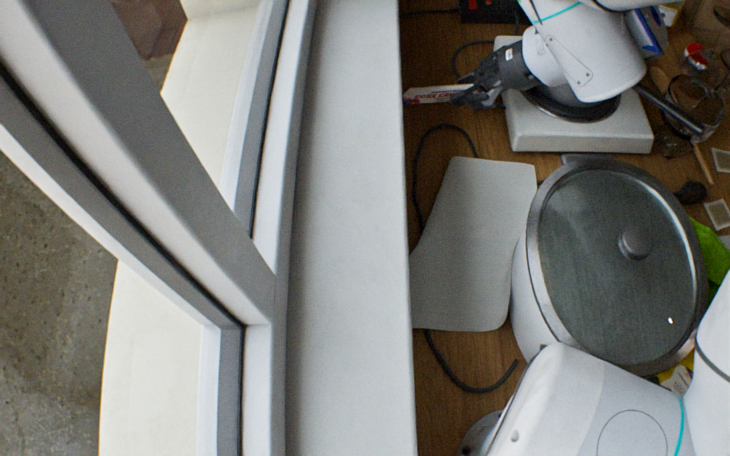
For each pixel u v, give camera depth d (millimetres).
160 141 237
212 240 313
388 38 662
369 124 601
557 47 523
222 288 365
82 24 153
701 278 566
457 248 790
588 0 415
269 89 559
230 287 364
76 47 152
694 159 858
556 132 800
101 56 171
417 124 885
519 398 335
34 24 124
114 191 231
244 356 444
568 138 807
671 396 305
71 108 169
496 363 721
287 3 625
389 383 483
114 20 177
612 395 290
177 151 259
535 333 610
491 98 730
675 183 836
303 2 631
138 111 210
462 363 722
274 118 547
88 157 202
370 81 630
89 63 163
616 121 810
